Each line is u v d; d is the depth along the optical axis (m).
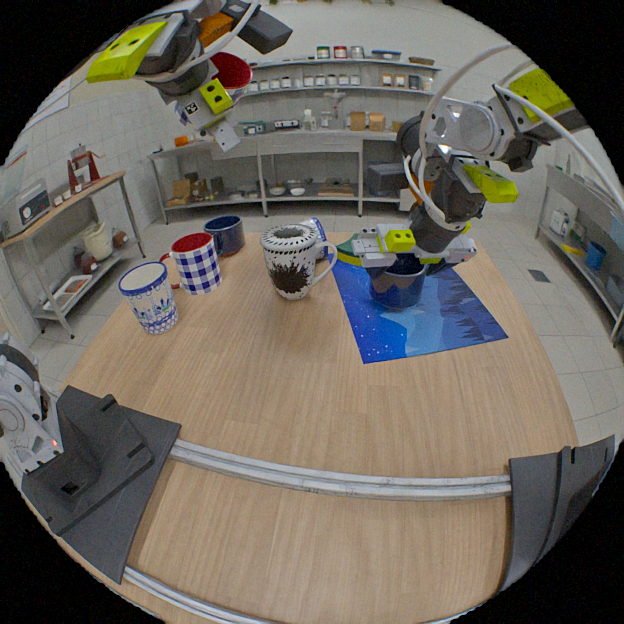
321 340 0.443
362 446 0.309
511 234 2.698
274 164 3.248
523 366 0.368
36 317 1.757
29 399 0.160
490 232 2.717
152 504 0.254
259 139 2.578
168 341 0.458
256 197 3.043
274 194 2.992
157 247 2.814
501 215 3.134
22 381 0.156
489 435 0.296
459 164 0.257
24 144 1.170
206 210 3.550
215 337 0.460
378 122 2.391
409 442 0.307
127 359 0.429
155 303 0.432
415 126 0.295
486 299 0.495
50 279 1.956
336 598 0.180
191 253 0.496
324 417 0.343
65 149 1.788
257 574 0.202
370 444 0.310
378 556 0.212
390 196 2.891
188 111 0.234
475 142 0.204
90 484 0.226
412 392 0.360
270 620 0.159
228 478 0.285
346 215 3.067
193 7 0.101
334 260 0.485
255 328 0.472
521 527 0.179
